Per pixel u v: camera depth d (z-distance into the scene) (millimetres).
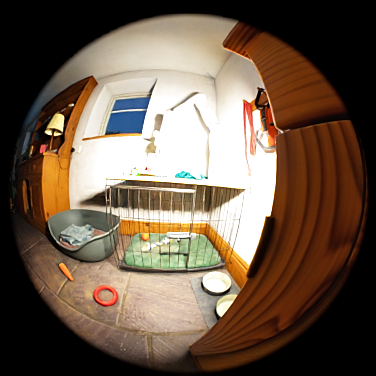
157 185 1073
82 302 172
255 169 554
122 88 931
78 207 901
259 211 512
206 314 323
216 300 415
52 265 220
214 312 332
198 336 190
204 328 238
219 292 427
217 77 915
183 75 918
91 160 883
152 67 776
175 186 1108
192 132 1066
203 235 1134
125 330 151
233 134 765
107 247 606
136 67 706
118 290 386
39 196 364
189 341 160
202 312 338
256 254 52
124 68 651
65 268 279
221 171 628
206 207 1202
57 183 607
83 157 849
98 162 908
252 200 574
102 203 973
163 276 599
